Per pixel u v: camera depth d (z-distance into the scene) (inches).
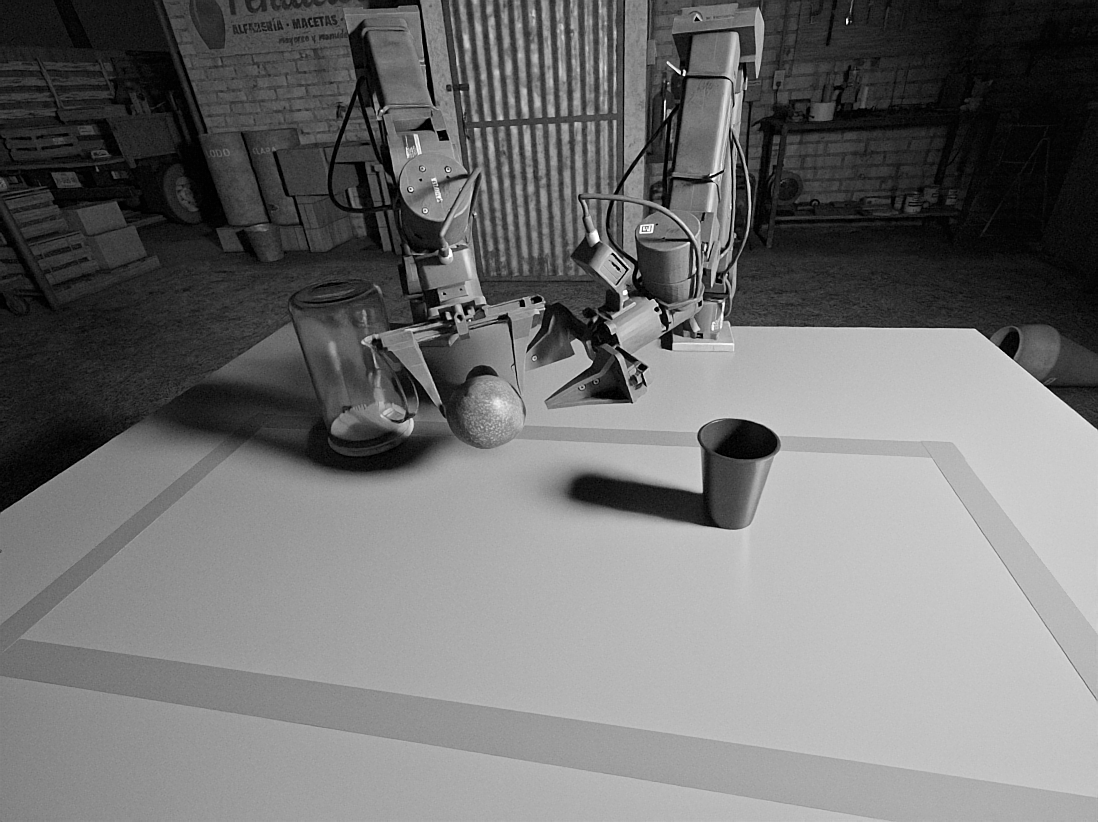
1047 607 16.56
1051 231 138.68
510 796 13.07
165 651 17.16
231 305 151.60
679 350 33.29
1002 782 12.70
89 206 173.33
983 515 19.99
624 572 18.74
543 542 20.19
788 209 171.23
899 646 15.77
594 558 19.37
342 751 14.21
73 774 14.15
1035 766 12.94
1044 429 24.26
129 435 28.74
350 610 18.07
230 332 132.56
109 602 19.02
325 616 17.93
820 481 22.18
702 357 32.42
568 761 13.65
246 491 23.97
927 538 19.22
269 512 22.64
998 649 15.51
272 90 192.81
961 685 14.69
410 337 20.55
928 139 166.53
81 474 25.90
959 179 170.29
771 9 157.38
